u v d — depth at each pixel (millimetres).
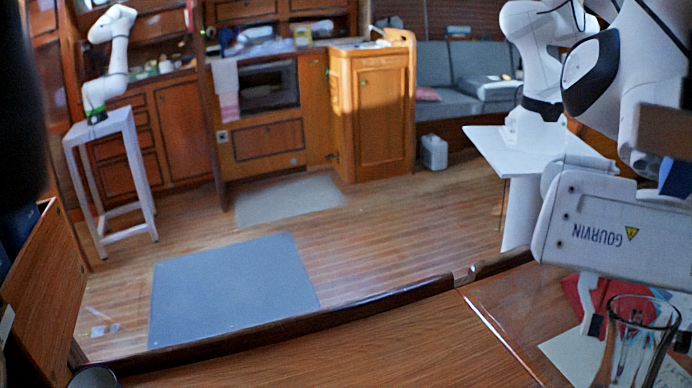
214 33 2746
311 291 1843
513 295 598
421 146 3075
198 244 2155
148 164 2449
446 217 2446
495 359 490
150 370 435
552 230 283
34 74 60
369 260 2069
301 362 482
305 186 2797
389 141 2762
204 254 2066
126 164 2395
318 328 531
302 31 2739
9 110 51
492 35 4020
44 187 70
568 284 601
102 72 2495
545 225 286
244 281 1885
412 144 2856
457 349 507
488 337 525
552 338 516
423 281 590
